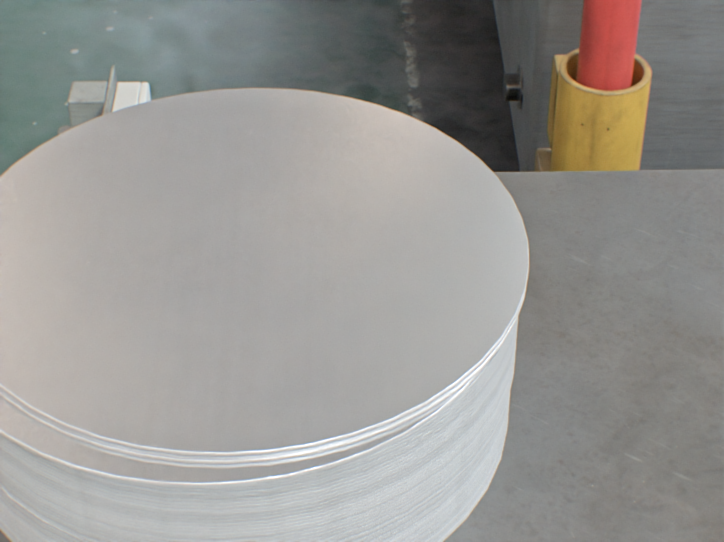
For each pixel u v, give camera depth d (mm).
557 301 826
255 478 610
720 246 861
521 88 2196
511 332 686
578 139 1942
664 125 2131
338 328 671
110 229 724
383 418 630
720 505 716
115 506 632
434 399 640
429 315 678
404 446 637
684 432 752
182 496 620
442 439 654
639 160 1994
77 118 1677
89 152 772
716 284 836
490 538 701
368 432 626
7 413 638
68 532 658
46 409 634
